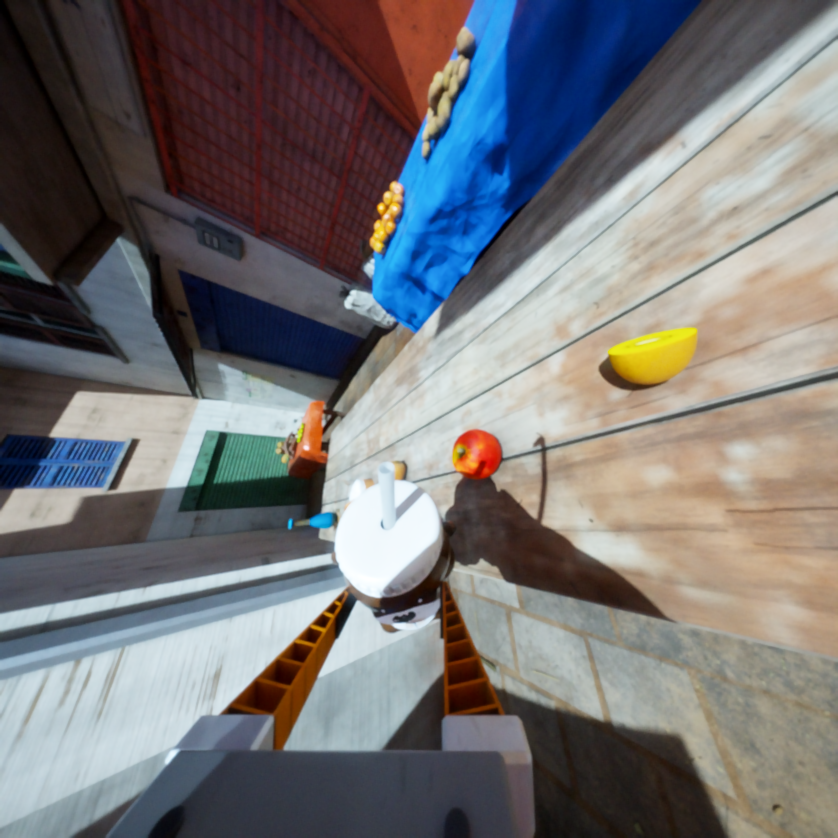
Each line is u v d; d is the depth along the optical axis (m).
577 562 0.215
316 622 0.129
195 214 2.201
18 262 1.656
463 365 0.408
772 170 0.162
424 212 1.084
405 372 0.604
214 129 1.830
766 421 0.145
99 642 0.628
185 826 0.053
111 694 0.655
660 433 0.184
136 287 2.809
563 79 0.762
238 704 0.088
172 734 0.689
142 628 0.675
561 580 0.223
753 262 0.161
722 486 0.155
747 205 0.168
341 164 2.074
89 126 1.651
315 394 5.629
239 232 2.367
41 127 1.535
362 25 1.439
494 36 0.777
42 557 2.601
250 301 3.216
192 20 1.433
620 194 0.243
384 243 1.390
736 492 0.150
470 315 0.418
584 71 0.755
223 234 2.308
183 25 1.439
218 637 0.806
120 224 2.172
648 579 0.175
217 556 1.361
